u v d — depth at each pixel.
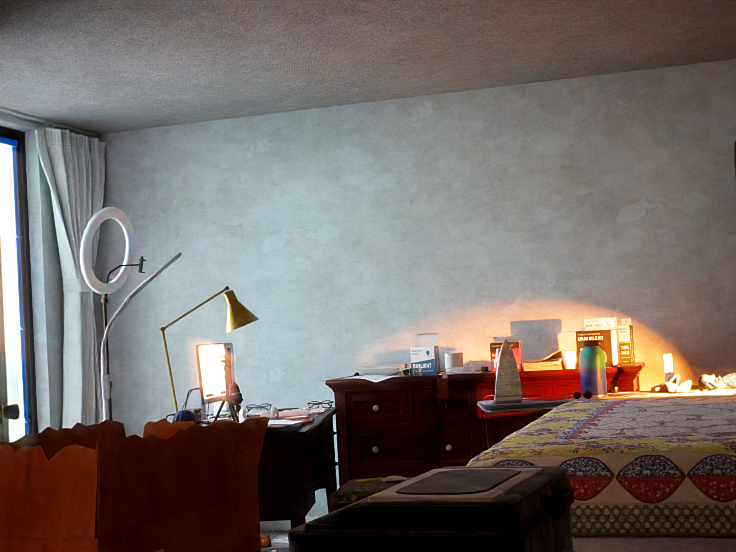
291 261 6.681
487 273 6.344
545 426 3.592
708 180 6.017
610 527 2.767
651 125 6.109
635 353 6.101
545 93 6.278
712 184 6.010
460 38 5.224
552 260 6.242
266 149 6.745
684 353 6.028
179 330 6.876
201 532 1.659
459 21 4.928
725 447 2.792
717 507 2.696
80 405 6.604
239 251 6.778
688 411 3.767
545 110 6.275
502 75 6.064
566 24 5.084
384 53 5.425
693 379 6.011
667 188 6.076
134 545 1.540
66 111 6.336
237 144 6.800
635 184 6.125
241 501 1.754
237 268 6.778
